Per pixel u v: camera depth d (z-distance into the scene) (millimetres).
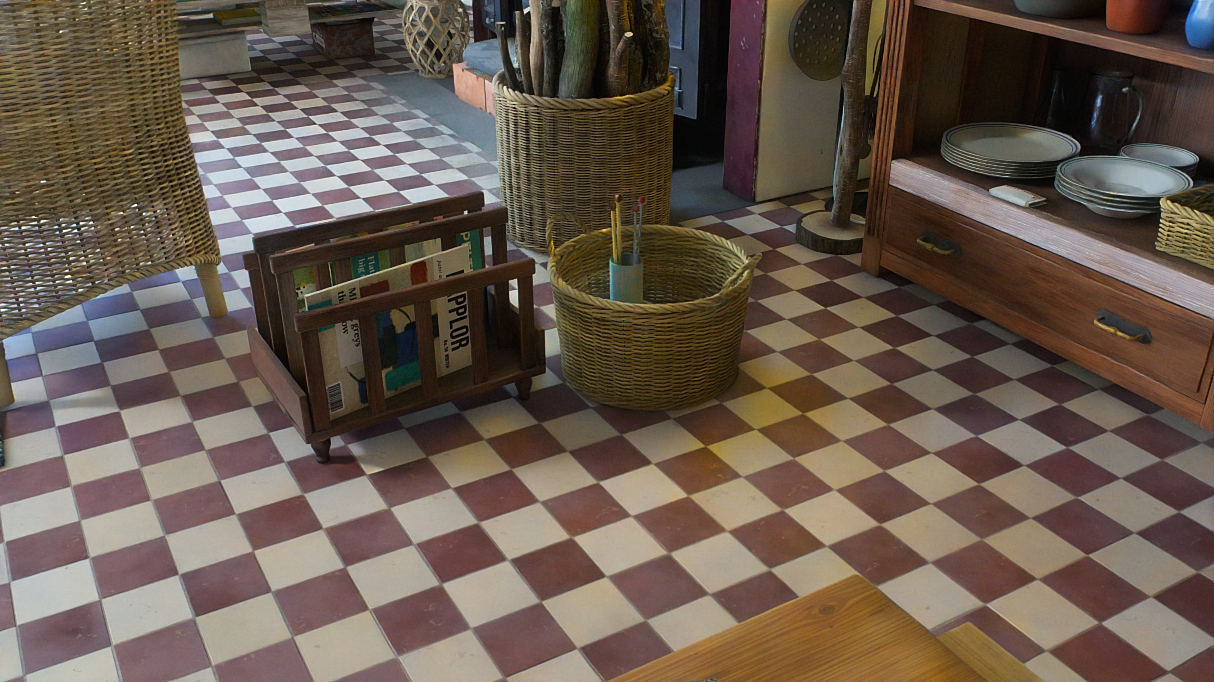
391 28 4639
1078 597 1464
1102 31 1811
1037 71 2387
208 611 1443
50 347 2099
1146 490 1680
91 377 1995
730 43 2698
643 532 1590
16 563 1530
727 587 1484
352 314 1649
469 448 1786
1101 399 1921
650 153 2422
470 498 1664
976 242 2098
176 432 1830
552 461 1752
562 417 1871
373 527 1601
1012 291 2050
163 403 1913
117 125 1860
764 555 1543
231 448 1787
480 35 3979
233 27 3776
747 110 2702
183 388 1960
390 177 2962
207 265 2151
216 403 1913
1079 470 1727
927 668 660
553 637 1399
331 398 1716
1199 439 1807
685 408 1896
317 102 3622
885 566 1522
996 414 1877
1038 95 2403
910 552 1549
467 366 1884
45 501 1659
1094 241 1873
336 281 1718
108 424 1853
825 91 2754
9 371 2016
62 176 1807
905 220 2250
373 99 3653
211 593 1474
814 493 1674
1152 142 2236
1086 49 2318
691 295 2104
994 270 2076
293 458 1761
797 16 2557
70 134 1797
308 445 1794
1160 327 1797
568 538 1579
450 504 1651
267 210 2743
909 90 2201
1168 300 1785
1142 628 1412
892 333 2145
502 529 1597
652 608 1446
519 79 2456
